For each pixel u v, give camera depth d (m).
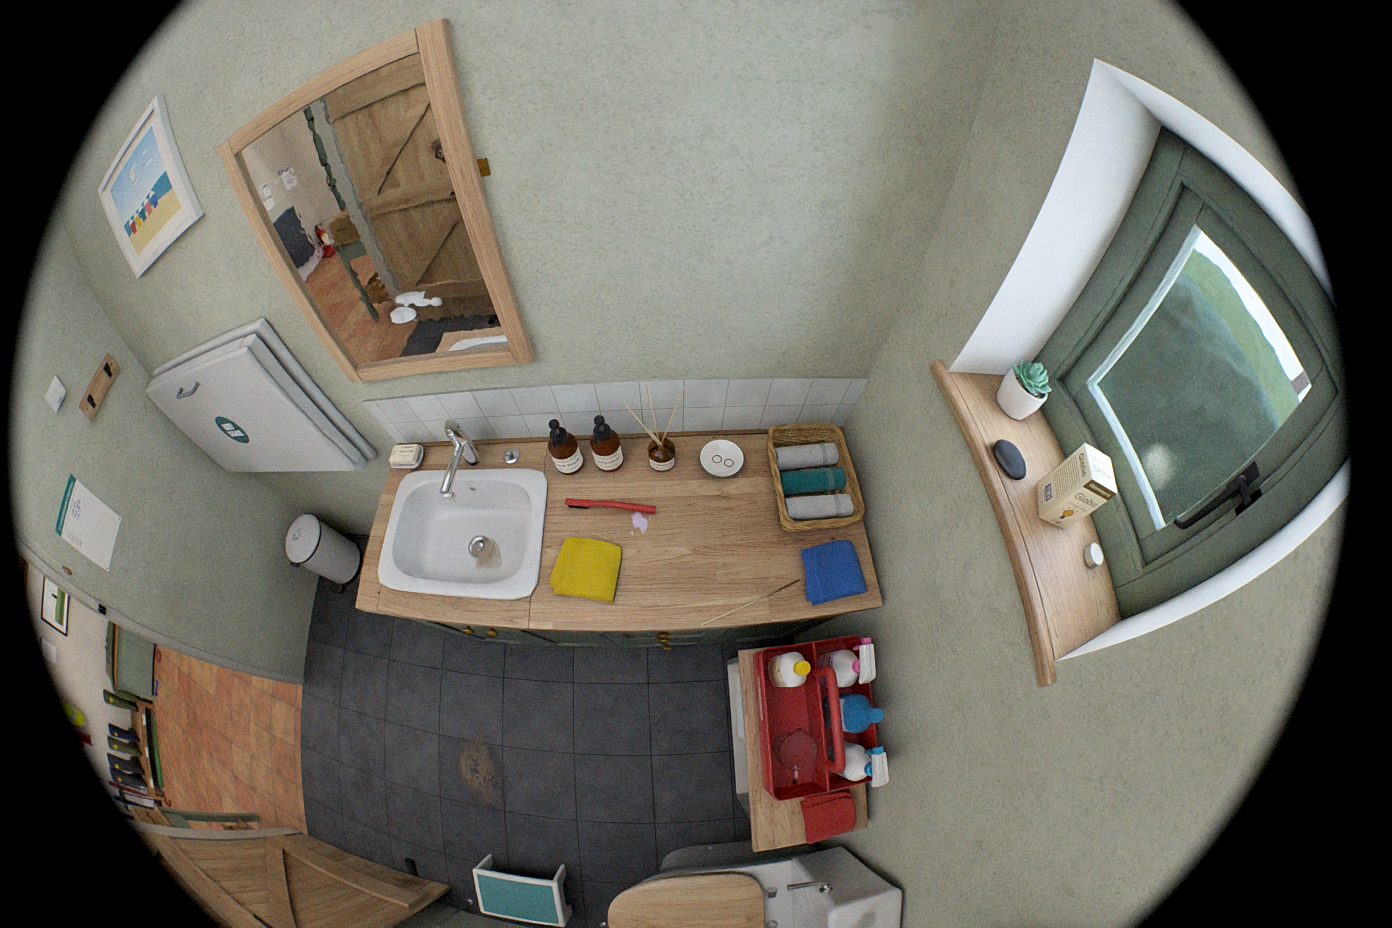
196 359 0.536
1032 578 0.393
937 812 0.454
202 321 0.514
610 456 0.919
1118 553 0.365
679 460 1.004
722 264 0.650
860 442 0.967
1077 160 0.249
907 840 0.502
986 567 0.502
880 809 0.651
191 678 0.952
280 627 1.179
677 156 0.485
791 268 0.657
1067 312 0.463
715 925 0.569
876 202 0.537
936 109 0.383
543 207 0.536
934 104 0.376
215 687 1.002
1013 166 0.345
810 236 0.601
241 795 0.657
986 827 0.319
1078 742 0.235
